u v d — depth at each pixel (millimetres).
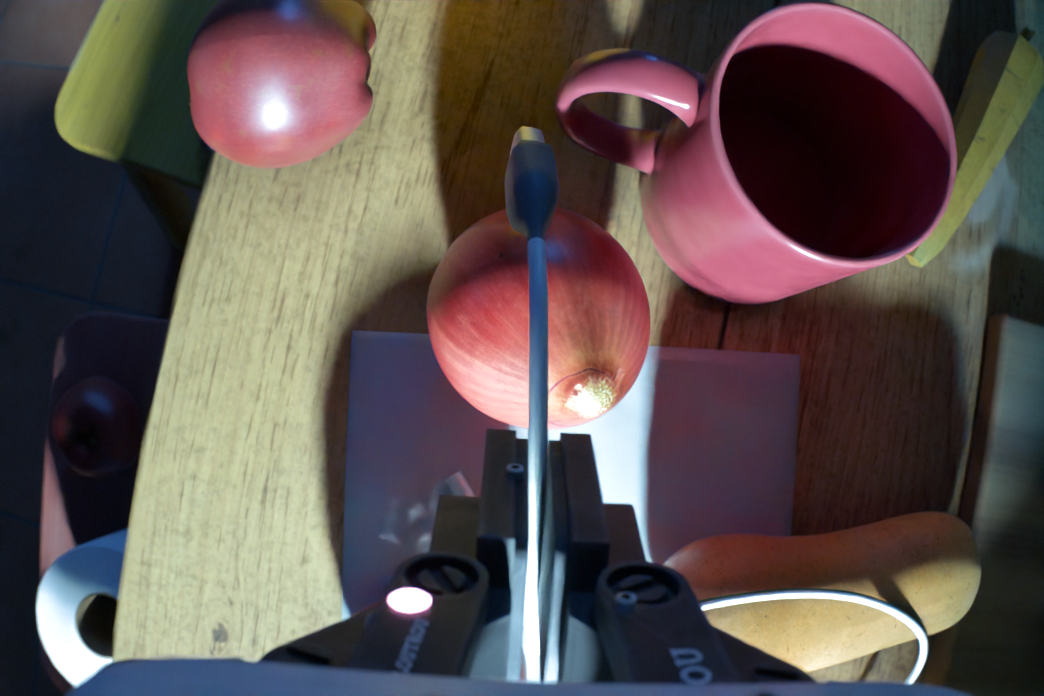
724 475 326
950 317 337
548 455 147
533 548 149
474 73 326
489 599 114
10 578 998
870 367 333
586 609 113
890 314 335
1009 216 342
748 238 245
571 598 115
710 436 326
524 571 117
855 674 327
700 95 243
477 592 105
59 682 574
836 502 330
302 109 264
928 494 333
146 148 599
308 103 264
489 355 255
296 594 312
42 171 1026
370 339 318
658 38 333
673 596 110
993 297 340
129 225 1034
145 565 308
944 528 292
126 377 590
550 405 256
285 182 318
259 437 314
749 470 327
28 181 1024
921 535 289
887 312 335
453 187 323
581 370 249
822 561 281
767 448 328
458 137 324
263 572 311
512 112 326
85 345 589
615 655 98
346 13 267
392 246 321
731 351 328
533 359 146
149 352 593
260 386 314
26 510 1005
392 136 322
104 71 598
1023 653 317
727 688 79
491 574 116
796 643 270
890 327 335
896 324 335
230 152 276
